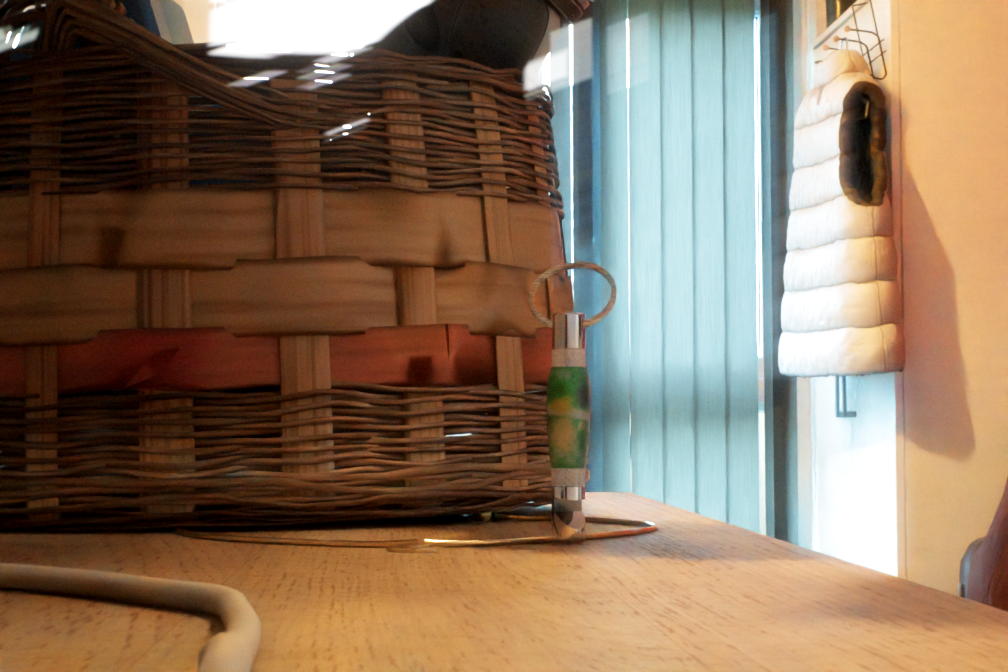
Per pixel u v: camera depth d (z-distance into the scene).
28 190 0.750
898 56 4.122
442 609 0.430
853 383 4.465
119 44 0.745
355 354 0.752
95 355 0.736
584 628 0.390
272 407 0.740
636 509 0.907
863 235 3.985
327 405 0.744
